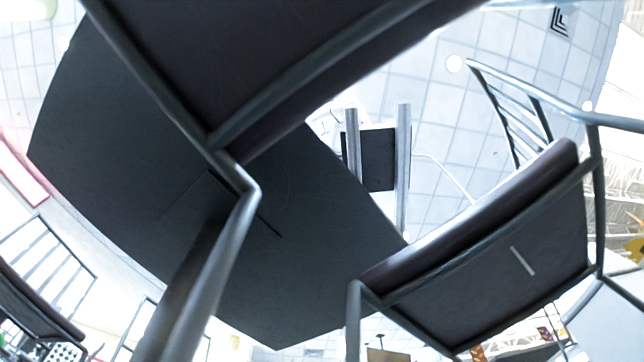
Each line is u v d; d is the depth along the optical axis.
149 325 0.351
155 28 0.189
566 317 0.860
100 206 0.618
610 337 0.617
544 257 0.339
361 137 0.604
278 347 0.957
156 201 0.609
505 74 0.403
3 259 0.397
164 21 0.187
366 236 0.666
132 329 5.277
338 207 0.621
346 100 0.790
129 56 0.183
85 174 0.567
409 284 0.332
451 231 0.312
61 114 0.484
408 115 0.549
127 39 0.180
